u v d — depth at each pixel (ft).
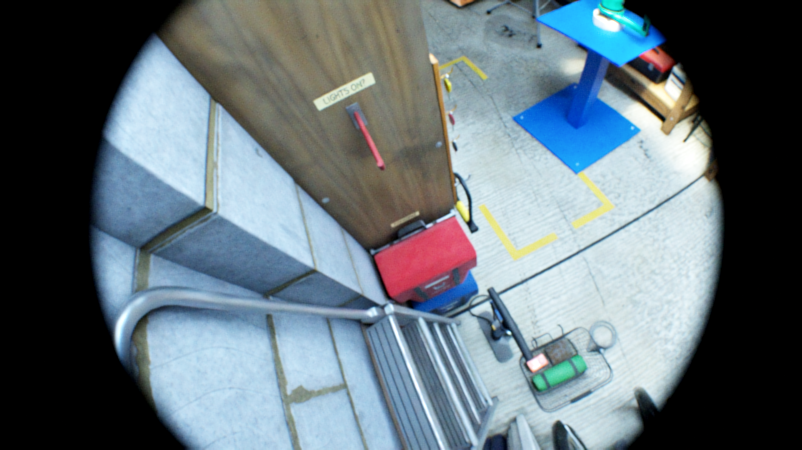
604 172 5.512
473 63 7.934
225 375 1.005
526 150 6.186
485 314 4.840
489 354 4.578
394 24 1.323
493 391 4.311
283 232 1.354
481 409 3.661
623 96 6.241
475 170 6.261
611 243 4.873
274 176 1.571
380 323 2.354
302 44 1.236
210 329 1.052
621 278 4.570
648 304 4.267
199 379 0.882
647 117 5.830
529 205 5.593
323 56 1.323
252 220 1.125
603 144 5.750
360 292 2.143
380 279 3.109
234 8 0.994
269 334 1.406
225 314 1.176
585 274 4.761
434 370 2.714
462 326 4.881
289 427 1.178
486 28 8.629
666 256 4.506
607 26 3.864
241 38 1.103
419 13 1.320
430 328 3.624
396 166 2.211
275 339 1.433
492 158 6.299
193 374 0.869
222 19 1.006
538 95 6.833
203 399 0.852
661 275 4.399
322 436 1.360
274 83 1.332
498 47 8.040
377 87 1.587
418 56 1.520
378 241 3.115
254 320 1.348
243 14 1.029
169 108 0.871
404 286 2.861
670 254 4.499
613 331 4.247
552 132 6.187
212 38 1.048
